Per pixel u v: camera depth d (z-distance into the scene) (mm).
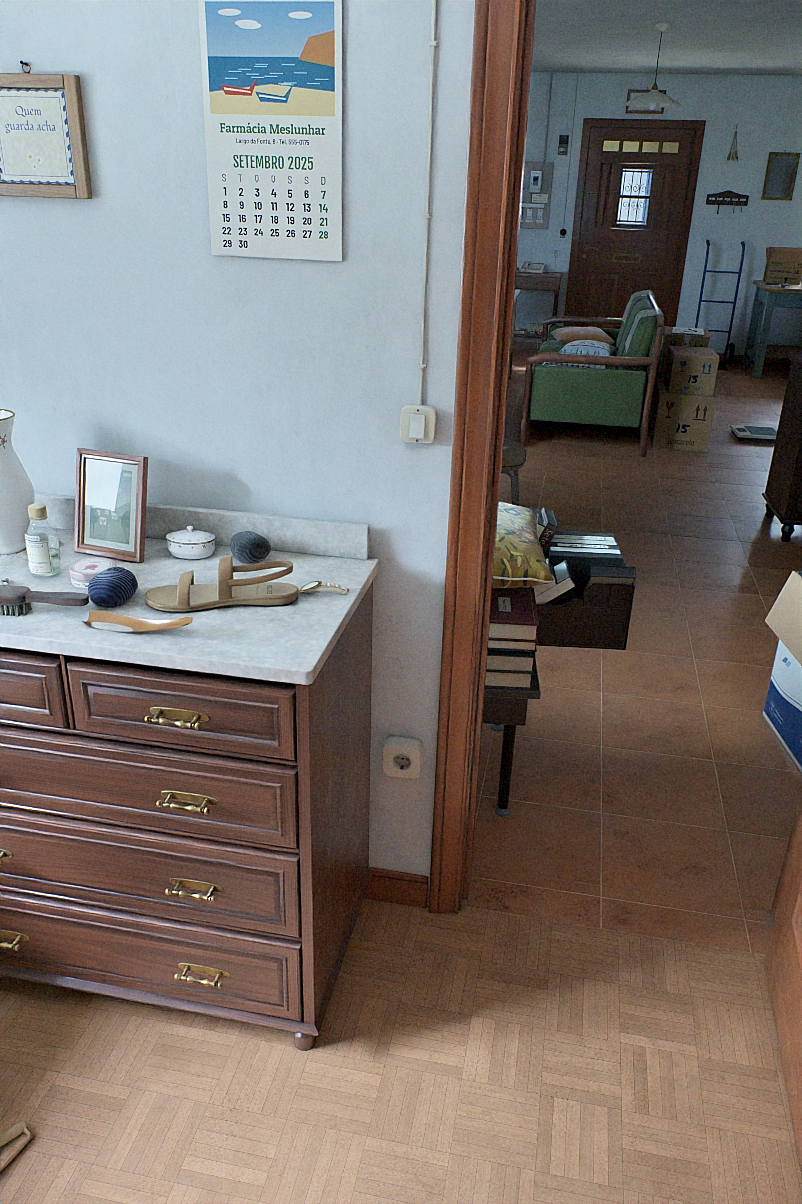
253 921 1640
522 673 2246
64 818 1647
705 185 8602
